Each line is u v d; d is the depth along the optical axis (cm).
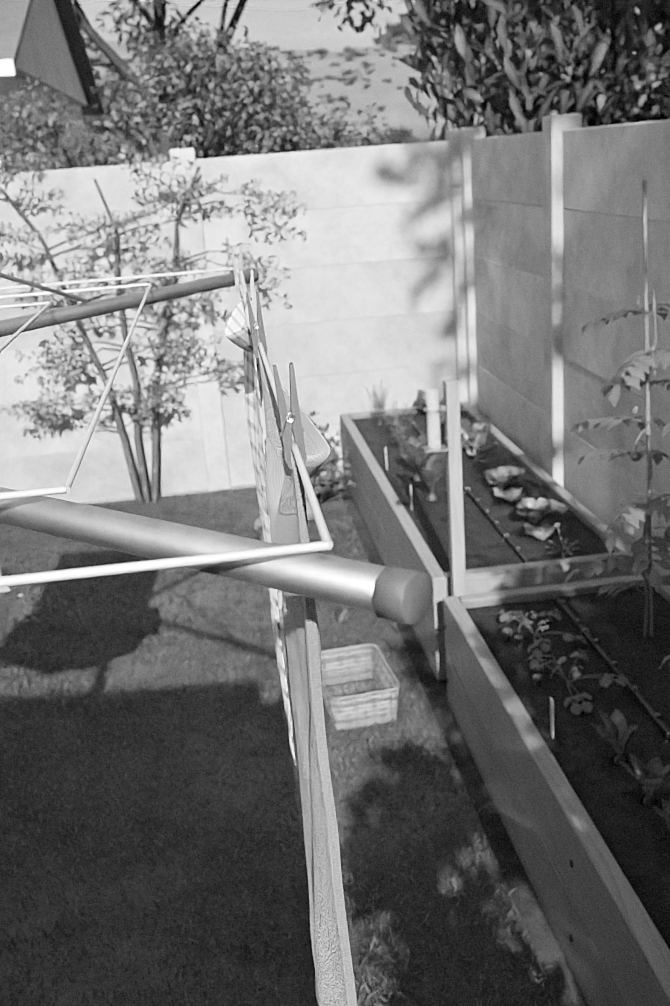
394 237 583.6
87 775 332.2
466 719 328.6
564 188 424.9
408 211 580.1
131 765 336.0
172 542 59.0
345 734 344.6
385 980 241.1
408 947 250.6
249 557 52.3
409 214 580.7
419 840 284.9
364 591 50.7
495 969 240.7
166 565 51.9
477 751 317.1
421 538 399.1
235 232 572.0
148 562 51.8
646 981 189.9
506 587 365.7
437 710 355.1
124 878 282.5
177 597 464.4
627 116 710.4
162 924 264.3
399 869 278.0
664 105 699.1
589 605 338.2
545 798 245.4
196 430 603.7
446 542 401.4
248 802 309.7
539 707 279.8
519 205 488.2
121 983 246.1
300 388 603.8
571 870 230.3
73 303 572.9
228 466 613.0
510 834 285.2
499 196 518.1
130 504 592.0
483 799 305.0
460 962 244.2
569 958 239.5
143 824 305.2
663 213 335.8
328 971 92.6
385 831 293.9
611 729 252.4
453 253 587.9
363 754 332.4
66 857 293.0
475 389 606.9
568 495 434.8
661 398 351.9
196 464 609.8
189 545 58.2
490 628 327.2
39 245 561.3
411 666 386.7
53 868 288.8
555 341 447.1
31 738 356.6
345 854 285.5
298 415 70.9
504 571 363.8
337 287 588.4
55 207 556.3
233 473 614.7
